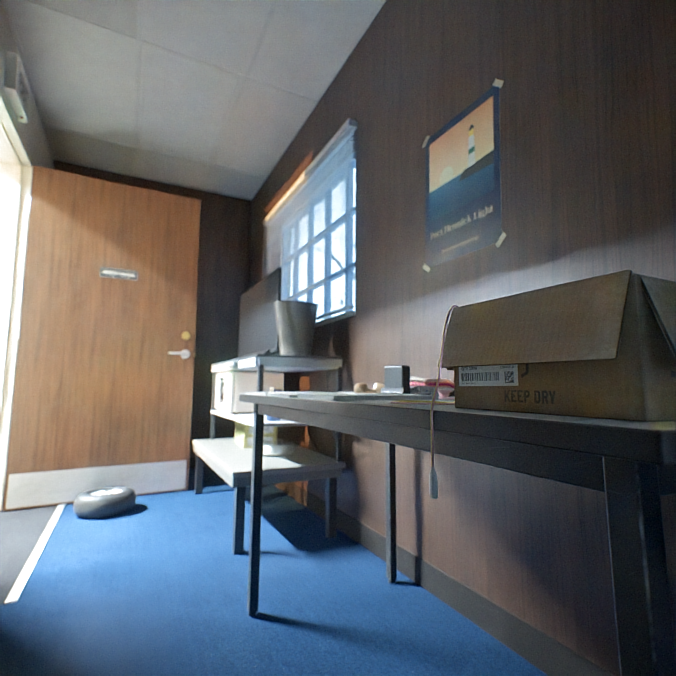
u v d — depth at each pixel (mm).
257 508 1507
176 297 3265
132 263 3145
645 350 417
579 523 1141
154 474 3084
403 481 1844
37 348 2835
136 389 3080
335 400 914
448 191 1681
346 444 2328
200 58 2610
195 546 2098
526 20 1395
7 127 2513
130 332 3096
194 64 2653
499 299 560
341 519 2320
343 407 828
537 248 1300
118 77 2783
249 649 1294
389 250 2044
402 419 651
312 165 2843
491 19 1534
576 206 1196
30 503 2746
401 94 2028
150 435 3095
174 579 1749
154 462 3092
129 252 3143
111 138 3459
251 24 2365
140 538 2211
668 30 1025
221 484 3386
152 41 2494
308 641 1333
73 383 2908
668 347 437
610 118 1129
